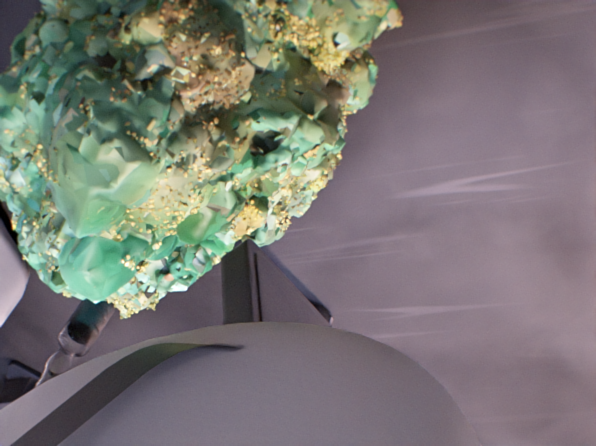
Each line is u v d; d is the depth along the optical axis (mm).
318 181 188
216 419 66
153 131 149
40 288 278
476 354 237
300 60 169
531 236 207
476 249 215
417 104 194
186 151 153
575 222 200
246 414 66
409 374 75
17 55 183
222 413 67
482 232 211
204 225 164
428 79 189
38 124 160
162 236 171
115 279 170
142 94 149
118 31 153
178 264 201
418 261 223
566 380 232
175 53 147
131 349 79
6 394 306
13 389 307
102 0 157
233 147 153
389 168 208
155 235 170
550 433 247
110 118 146
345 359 73
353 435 65
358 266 231
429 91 191
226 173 160
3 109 165
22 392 303
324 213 223
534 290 217
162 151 151
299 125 159
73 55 154
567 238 203
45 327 290
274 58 159
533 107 185
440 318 233
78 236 163
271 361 72
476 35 178
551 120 185
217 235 176
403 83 192
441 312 231
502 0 171
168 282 204
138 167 146
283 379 70
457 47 182
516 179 198
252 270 100
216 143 154
